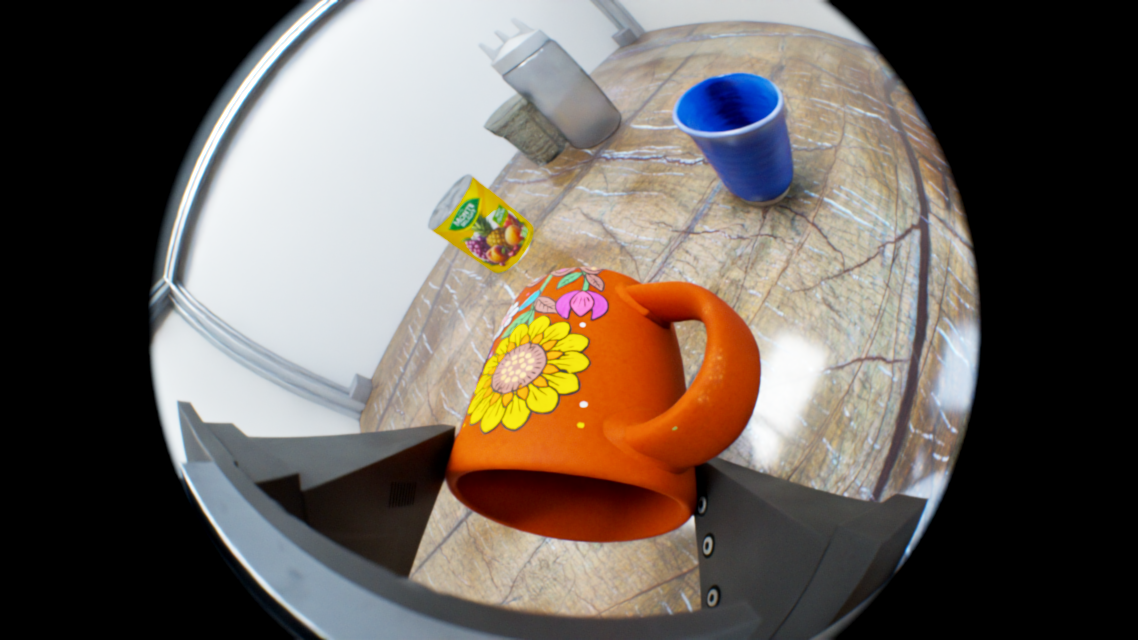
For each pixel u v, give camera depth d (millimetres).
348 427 504
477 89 472
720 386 61
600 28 518
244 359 364
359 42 298
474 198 326
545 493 131
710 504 79
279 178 338
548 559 200
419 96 424
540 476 136
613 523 117
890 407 103
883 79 107
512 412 81
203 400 209
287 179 350
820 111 189
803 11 173
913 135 92
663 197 280
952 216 64
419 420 388
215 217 261
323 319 481
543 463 69
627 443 71
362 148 412
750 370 65
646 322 111
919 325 99
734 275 207
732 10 317
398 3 284
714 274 218
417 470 75
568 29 489
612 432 74
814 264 168
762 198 195
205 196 218
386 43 332
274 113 267
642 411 82
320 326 482
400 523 63
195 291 264
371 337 550
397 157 455
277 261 391
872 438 106
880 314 125
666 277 244
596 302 110
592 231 323
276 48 151
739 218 220
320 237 430
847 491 104
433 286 531
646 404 84
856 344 133
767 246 197
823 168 179
